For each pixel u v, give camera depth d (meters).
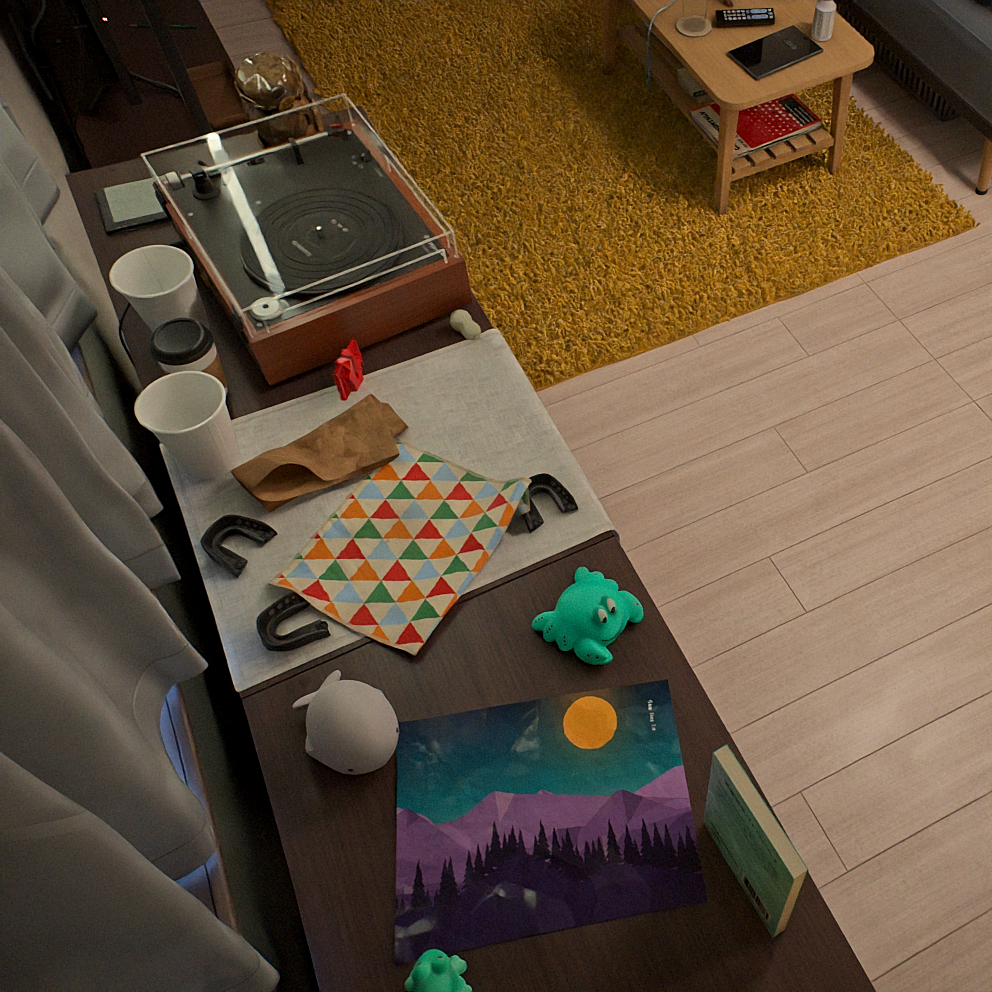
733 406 2.500
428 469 1.285
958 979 1.787
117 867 0.658
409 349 1.405
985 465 2.404
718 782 0.925
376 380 1.371
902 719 2.041
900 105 3.199
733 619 2.161
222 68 2.523
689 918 0.990
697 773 1.068
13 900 0.615
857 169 3.010
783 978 0.964
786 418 2.480
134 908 0.698
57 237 1.739
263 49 3.309
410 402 1.350
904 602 2.191
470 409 1.344
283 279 1.338
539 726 1.094
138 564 1.124
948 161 3.045
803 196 2.925
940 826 1.926
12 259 1.238
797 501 2.338
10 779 0.545
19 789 0.553
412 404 1.348
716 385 2.539
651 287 2.698
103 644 0.978
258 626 1.137
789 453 2.418
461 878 1.008
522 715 1.101
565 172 2.971
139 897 0.694
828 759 1.992
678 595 2.192
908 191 2.944
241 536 1.228
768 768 1.979
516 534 1.232
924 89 3.153
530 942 0.978
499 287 2.712
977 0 2.796
